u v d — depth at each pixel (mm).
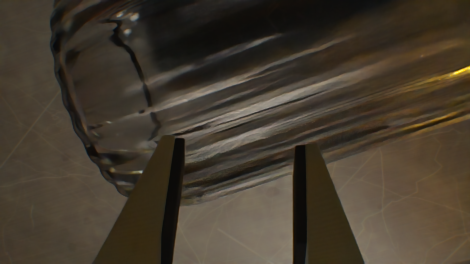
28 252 363
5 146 353
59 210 357
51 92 345
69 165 351
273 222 346
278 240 348
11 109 349
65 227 358
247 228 348
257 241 349
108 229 356
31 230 360
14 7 338
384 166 335
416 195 336
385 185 337
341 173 338
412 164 333
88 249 359
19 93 347
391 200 338
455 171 332
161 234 227
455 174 332
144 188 236
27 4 337
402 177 335
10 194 358
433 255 341
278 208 344
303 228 229
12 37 341
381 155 334
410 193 336
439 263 341
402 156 333
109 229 356
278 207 344
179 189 242
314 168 245
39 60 342
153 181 238
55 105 346
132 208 230
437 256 341
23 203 358
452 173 332
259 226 347
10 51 343
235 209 347
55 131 348
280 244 348
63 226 358
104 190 352
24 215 359
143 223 227
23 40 341
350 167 337
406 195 337
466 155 330
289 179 341
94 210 355
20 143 352
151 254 219
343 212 233
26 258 364
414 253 342
